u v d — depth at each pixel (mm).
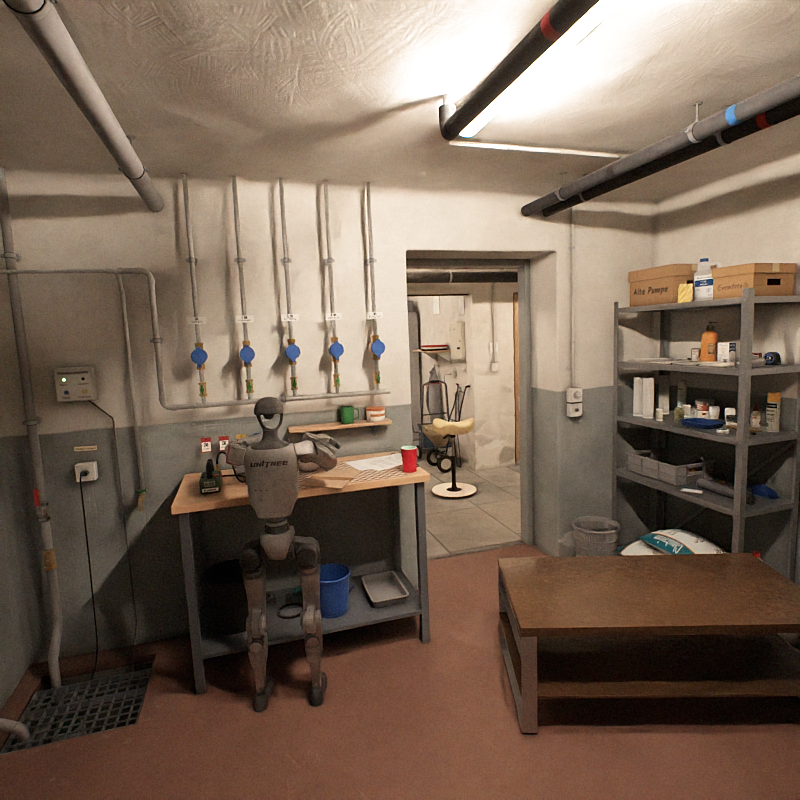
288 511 2042
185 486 2394
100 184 2389
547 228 3110
